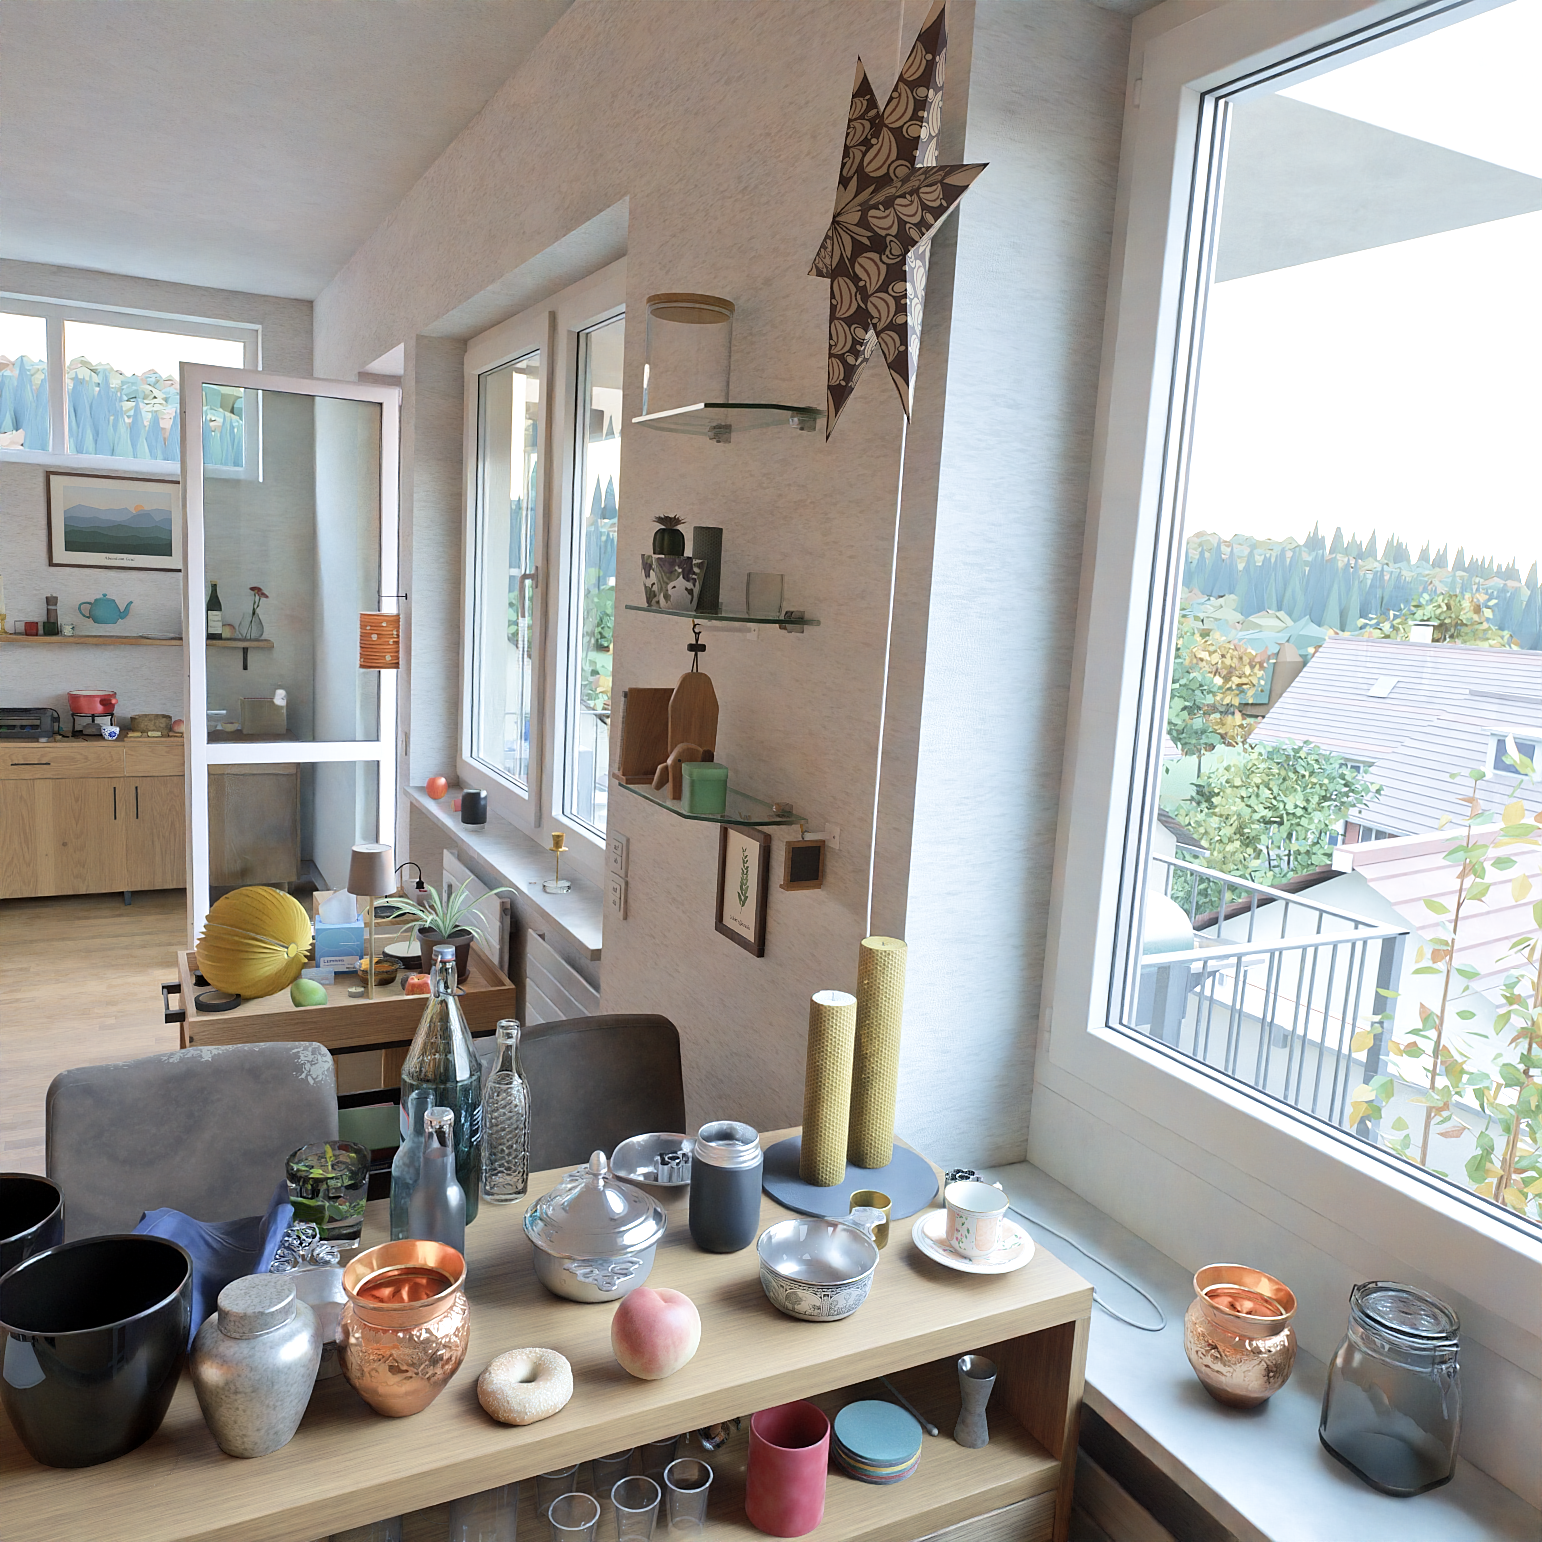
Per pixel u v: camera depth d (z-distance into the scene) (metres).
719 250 2.196
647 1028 2.189
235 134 3.896
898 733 1.726
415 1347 1.052
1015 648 1.729
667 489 2.423
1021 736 1.759
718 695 2.239
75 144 4.089
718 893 2.218
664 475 2.435
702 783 1.929
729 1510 1.279
